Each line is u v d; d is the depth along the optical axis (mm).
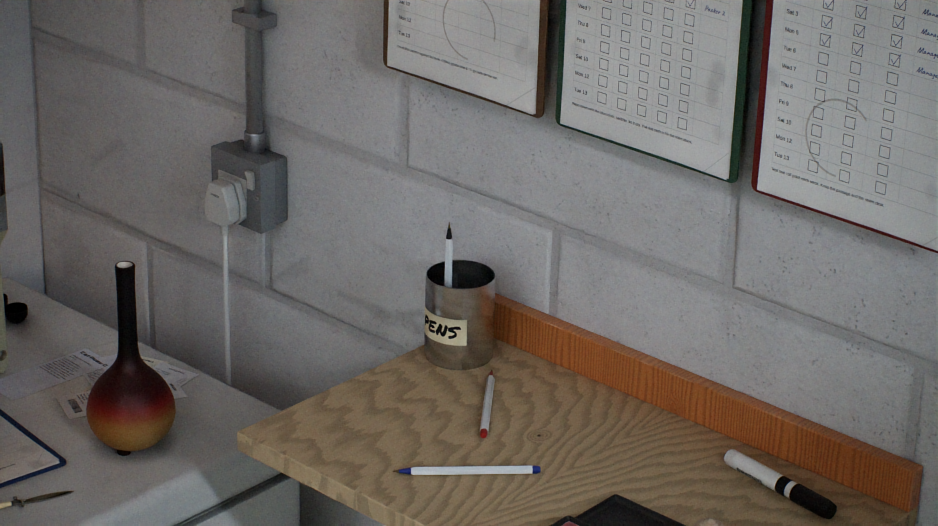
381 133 2472
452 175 2415
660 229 2234
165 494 2361
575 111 2217
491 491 2115
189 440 2456
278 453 2173
